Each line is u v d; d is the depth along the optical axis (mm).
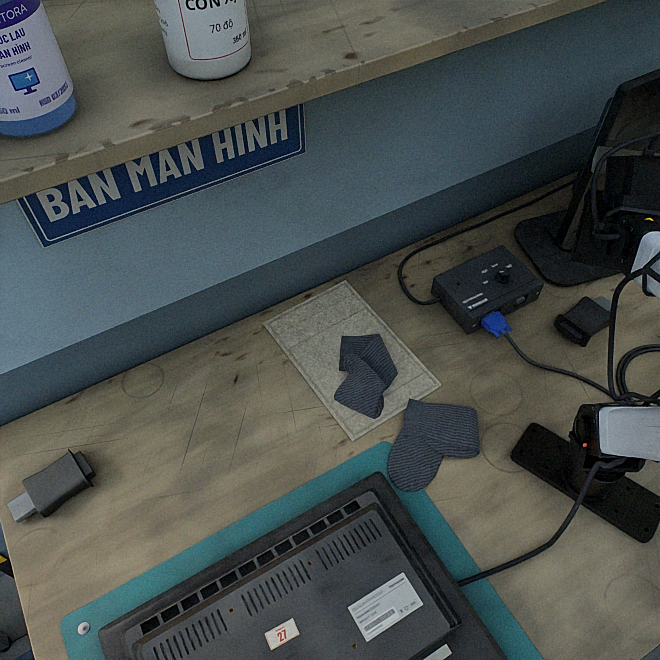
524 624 712
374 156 890
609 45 992
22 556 766
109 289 808
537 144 1088
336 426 873
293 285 1011
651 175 660
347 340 959
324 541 706
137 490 818
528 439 846
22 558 764
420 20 499
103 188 691
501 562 755
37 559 763
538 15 521
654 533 775
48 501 782
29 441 864
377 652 636
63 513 799
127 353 917
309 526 738
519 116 1002
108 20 505
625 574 745
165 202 749
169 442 861
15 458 848
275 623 653
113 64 462
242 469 834
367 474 826
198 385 918
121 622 689
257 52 471
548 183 1205
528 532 778
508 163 1083
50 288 757
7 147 400
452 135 948
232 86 442
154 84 445
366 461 838
